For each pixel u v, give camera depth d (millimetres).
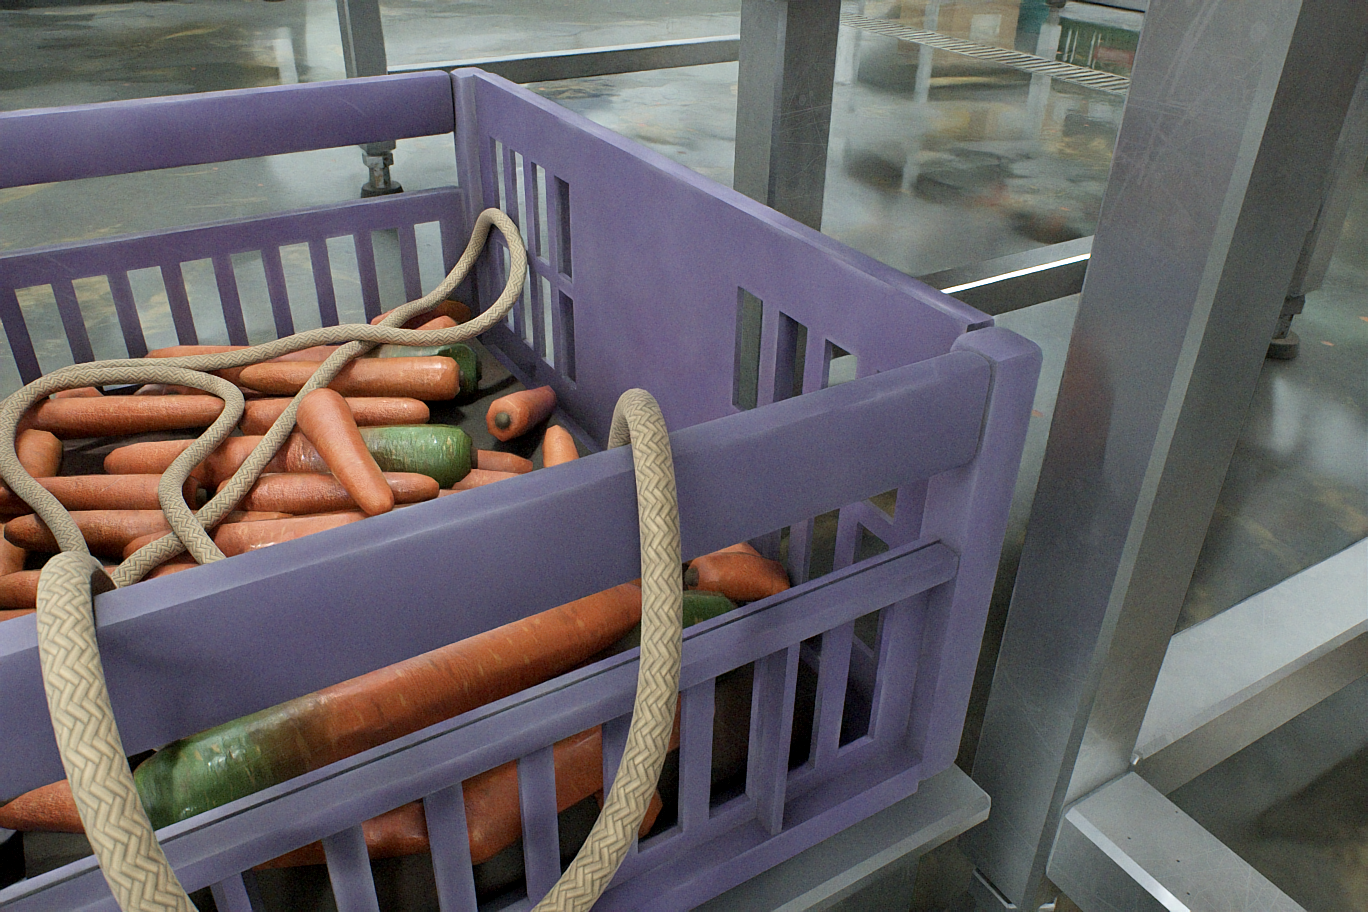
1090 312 307
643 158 425
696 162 1484
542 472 223
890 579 295
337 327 509
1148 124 276
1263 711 439
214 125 508
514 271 542
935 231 1256
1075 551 335
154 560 364
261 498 422
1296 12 240
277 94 517
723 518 247
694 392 435
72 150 483
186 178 1379
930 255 1187
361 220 566
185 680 193
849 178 1432
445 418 529
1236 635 451
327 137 538
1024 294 751
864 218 1292
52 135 476
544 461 452
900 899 404
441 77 555
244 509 421
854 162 1498
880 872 348
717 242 391
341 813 227
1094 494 323
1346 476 801
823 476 258
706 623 278
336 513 409
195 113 502
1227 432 313
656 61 1426
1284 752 562
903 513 337
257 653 198
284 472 450
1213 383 295
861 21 2514
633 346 473
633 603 338
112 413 468
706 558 390
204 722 199
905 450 270
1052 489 337
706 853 317
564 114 484
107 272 513
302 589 197
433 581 211
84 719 158
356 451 417
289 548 199
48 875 209
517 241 547
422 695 290
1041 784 377
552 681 258
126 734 191
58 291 506
